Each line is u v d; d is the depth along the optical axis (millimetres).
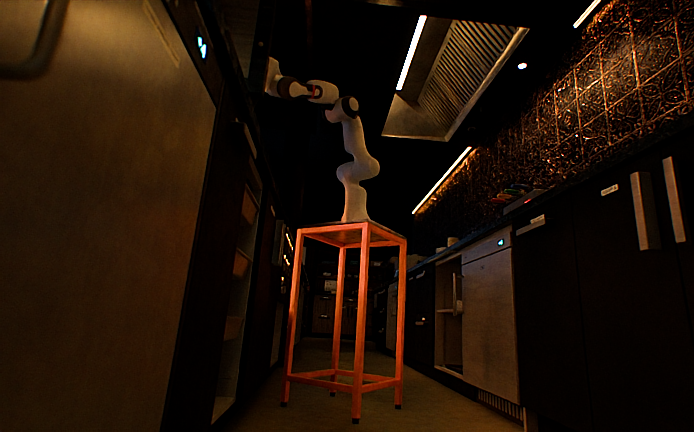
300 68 3068
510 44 2551
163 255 554
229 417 1408
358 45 2596
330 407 1727
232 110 854
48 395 344
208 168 723
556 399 1272
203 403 817
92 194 377
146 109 469
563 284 1282
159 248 538
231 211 920
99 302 405
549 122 2580
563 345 1256
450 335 2744
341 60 2759
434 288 2823
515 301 1592
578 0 2377
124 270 449
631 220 1018
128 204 446
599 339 1099
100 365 418
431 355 2707
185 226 630
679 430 855
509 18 2300
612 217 1086
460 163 4333
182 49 560
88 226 375
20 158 290
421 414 1705
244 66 940
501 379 1660
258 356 1526
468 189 4018
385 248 9078
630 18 1944
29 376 320
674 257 889
